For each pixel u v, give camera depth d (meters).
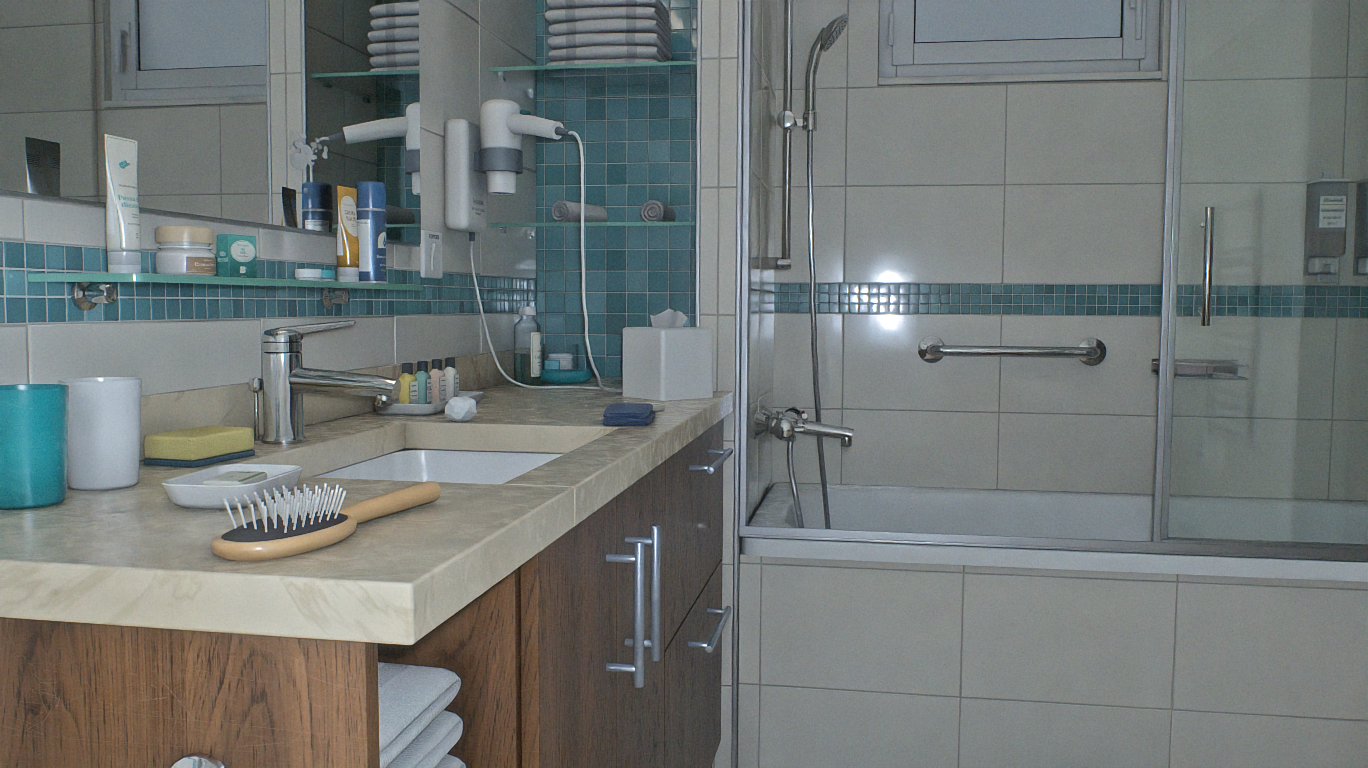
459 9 2.077
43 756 0.738
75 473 0.985
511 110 2.011
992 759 2.155
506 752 0.993
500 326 2.334
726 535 2.196
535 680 0.995
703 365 2.004
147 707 0.722
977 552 2.120
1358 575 2.006
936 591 2.152
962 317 2.795
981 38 2.774
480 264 2.213
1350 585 2.022
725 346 2.170
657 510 1.523
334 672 0.697
